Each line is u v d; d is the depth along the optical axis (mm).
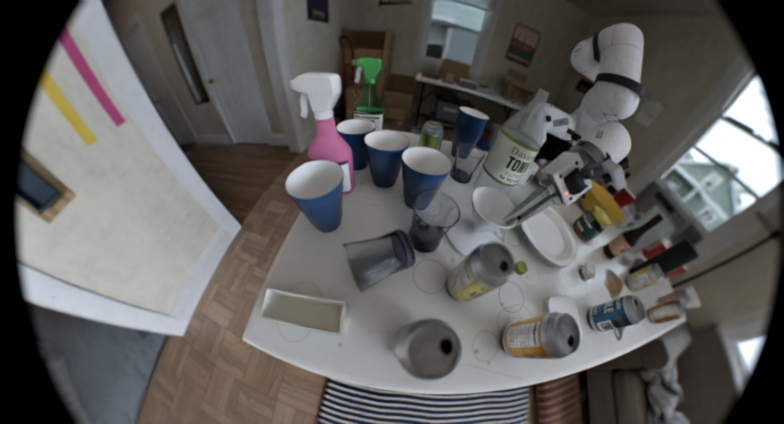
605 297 279
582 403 469
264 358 602
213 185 1286
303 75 201
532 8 1143
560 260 317
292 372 597
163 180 436
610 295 282
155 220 415
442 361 126
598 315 219
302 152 1734
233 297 753
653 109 587
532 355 160
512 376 190
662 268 215
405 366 128
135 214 312
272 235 1073
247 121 1551
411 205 382
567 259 320
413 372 122
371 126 417
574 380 534
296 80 205
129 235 285
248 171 1466
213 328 602
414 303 268
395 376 192
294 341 201
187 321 551
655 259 245
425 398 601
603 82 145
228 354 549
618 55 104
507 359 210
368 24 1772
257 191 1309
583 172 198
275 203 1252
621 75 110
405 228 360
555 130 362
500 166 358
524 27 1393
